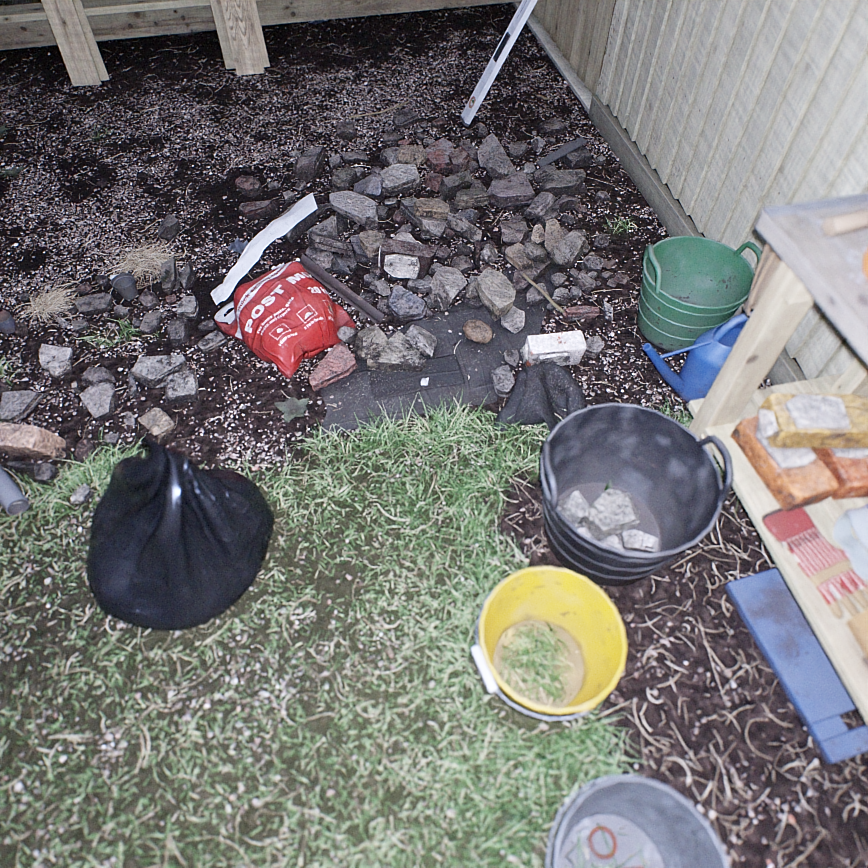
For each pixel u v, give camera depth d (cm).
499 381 181.7
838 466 130.6
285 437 175.9
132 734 131.8
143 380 183.0
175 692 136.1
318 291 192.3
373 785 126.0
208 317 204.2
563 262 212.1
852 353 159.0
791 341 179.3
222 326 198.6
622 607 147.1
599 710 134.1
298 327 183.5
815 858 118.6
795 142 165.6
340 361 185.4
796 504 128.0
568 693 135.6
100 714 134.0
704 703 134.7
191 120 275.4
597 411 146.8
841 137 150.3
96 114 278.7
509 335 198.1
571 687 136.4
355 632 144.2
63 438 175.8
